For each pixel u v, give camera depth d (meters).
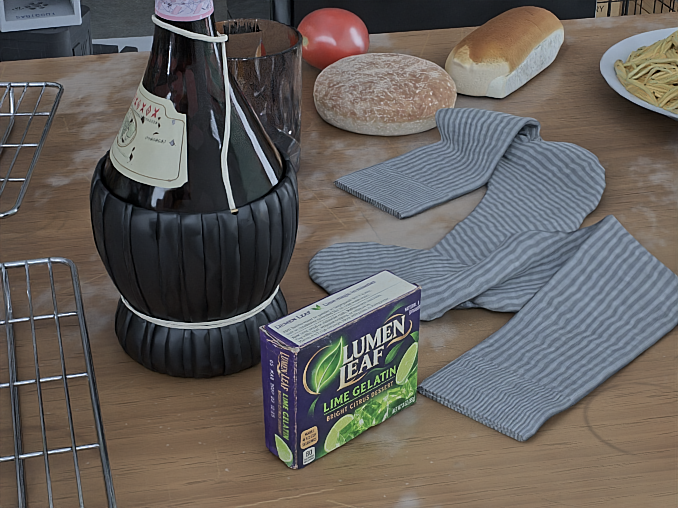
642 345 0.773
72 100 1.097
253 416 0.721
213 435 0.707
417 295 0.695
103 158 0.743
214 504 0.658
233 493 0.666
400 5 2.198
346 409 0.688
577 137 1.033
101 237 0.722
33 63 1.168
